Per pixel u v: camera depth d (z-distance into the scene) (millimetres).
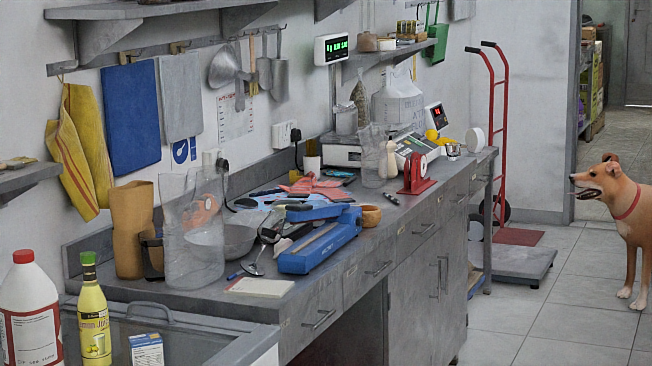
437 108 5089
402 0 4743
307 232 2831
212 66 3014
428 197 3259
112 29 2425
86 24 2453
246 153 3371
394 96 4032
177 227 2937
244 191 3330
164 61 2827
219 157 3114
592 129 8528
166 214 2887
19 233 2335
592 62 8275
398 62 4691
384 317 3067
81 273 2530
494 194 6111
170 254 2675
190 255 2662
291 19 3621
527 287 4897
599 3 10190
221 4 2666
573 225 5962
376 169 3583
